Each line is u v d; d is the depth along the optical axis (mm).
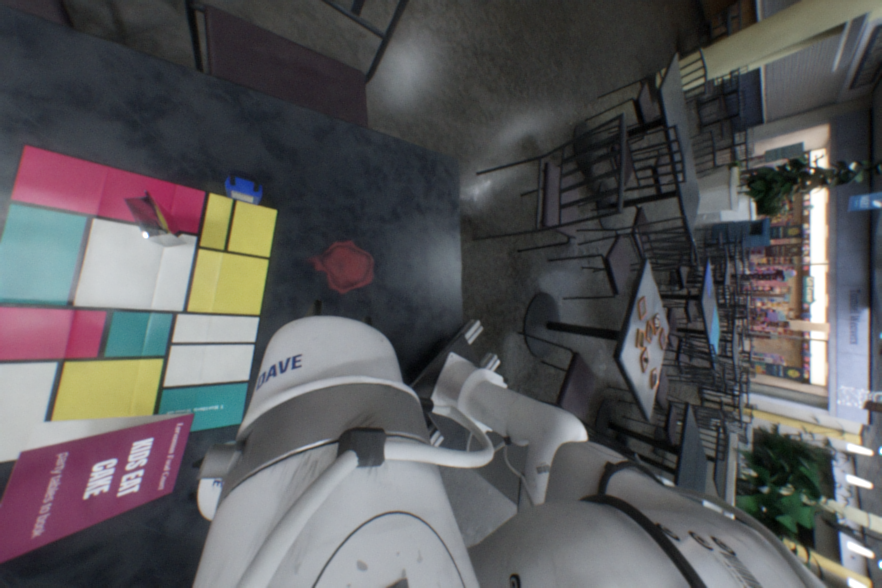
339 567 58
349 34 1228
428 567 64
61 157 289
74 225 294
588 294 2818
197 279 357
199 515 358
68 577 292
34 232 278
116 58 314
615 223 3308
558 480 221
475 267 1746
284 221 422
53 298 286
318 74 715
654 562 91
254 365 397
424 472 86
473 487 1731
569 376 1615
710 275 3298
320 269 454
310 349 118
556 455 238
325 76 726
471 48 1727
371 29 700
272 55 649
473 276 1735
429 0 1516
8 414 269
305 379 104
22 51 274
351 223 489
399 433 91
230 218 379
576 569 86
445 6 1590
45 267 283
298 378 105
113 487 293
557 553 91
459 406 506
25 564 275
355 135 494
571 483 210
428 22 1511
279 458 77
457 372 549
